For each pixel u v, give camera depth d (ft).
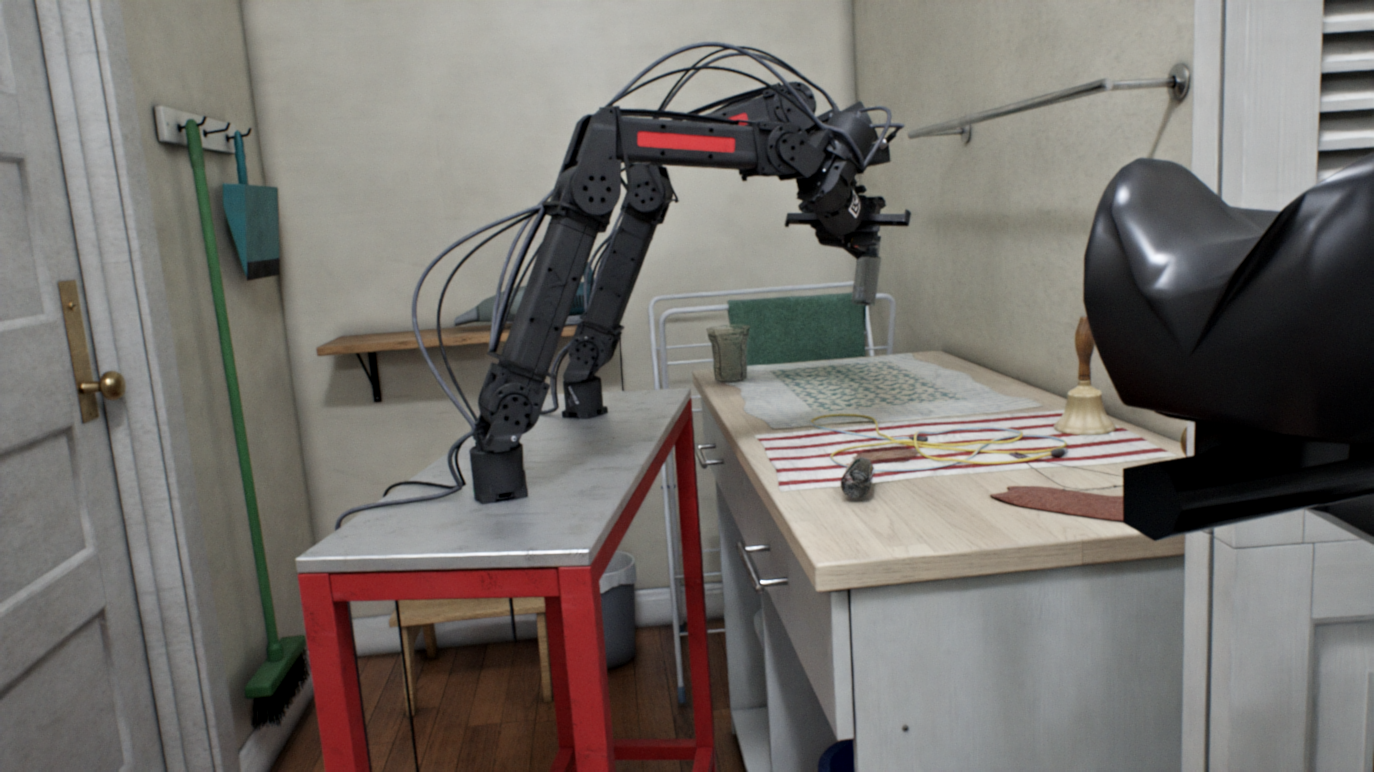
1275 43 2.243
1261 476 1.052
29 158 5.603
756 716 7.485
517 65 8.824
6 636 5.039
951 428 4.888
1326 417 0.943
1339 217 0.890
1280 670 2.502
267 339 8.504
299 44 8.625
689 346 8.804
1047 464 4.132
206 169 7.466
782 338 7.660
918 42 7.338
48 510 5.572
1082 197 5.070
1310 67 2.254
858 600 3.245
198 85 7.448
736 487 5.538
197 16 7.541
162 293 6.384
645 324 9.306
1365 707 2.528
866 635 3.268
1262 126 2.274
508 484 3.766
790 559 3.955
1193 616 2.647
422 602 8.513
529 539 3.302
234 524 7.434
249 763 7.193
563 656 6.200
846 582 3.210
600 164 3.693
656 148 3.819
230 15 8.256
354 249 8.948
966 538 3.331
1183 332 1.021
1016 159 5.816
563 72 8.870
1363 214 0.886
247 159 8.378
